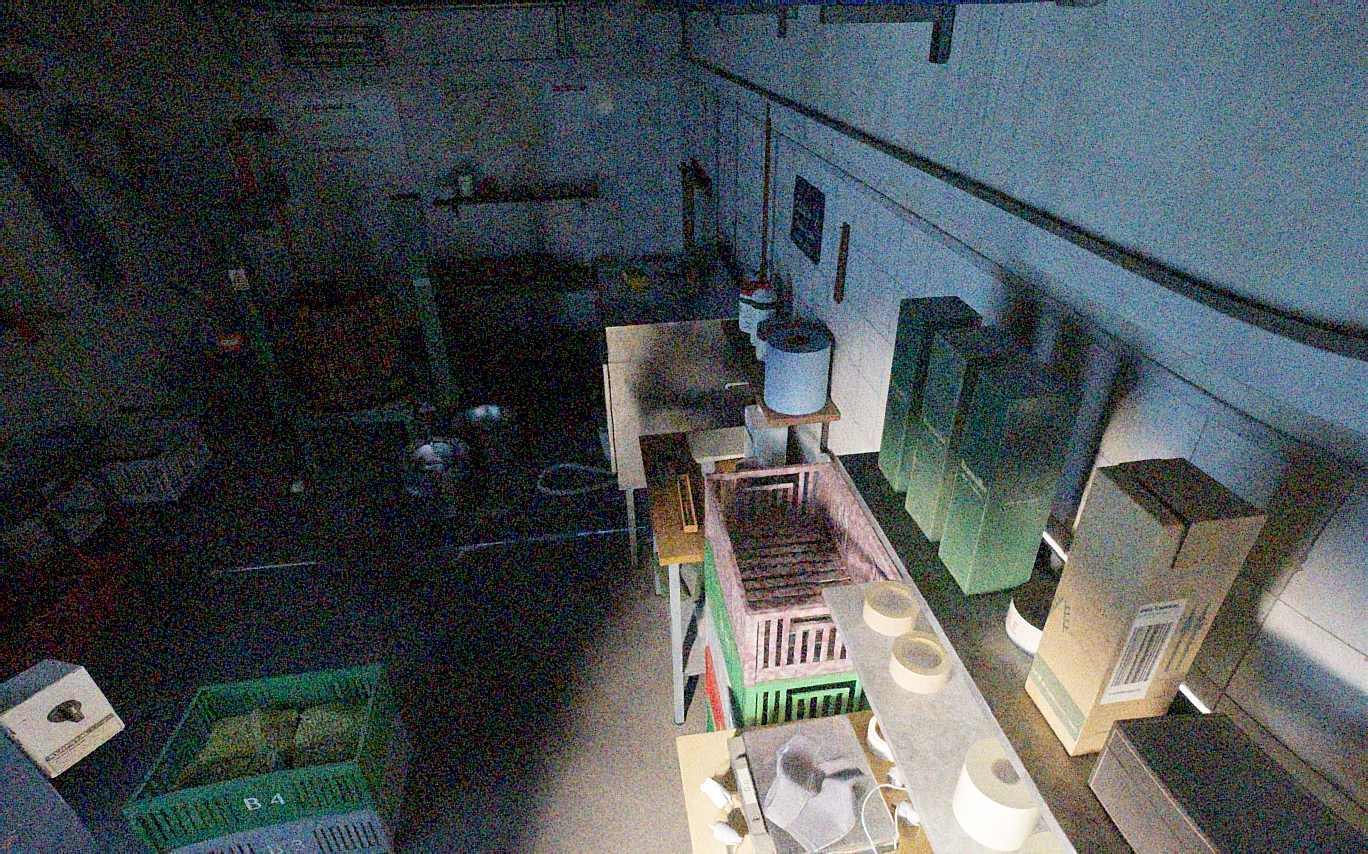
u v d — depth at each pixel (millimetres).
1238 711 863
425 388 4273
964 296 1397
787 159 2496
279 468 4484
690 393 3118
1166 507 685
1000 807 1030
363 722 2441
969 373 1012
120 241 4269
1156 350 929
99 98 4357
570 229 5248
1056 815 771
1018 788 1049
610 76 4774
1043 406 898
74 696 1388
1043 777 808
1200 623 737
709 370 3074
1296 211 752
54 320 3489
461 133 4821
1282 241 764
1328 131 734
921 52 1478
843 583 2083
